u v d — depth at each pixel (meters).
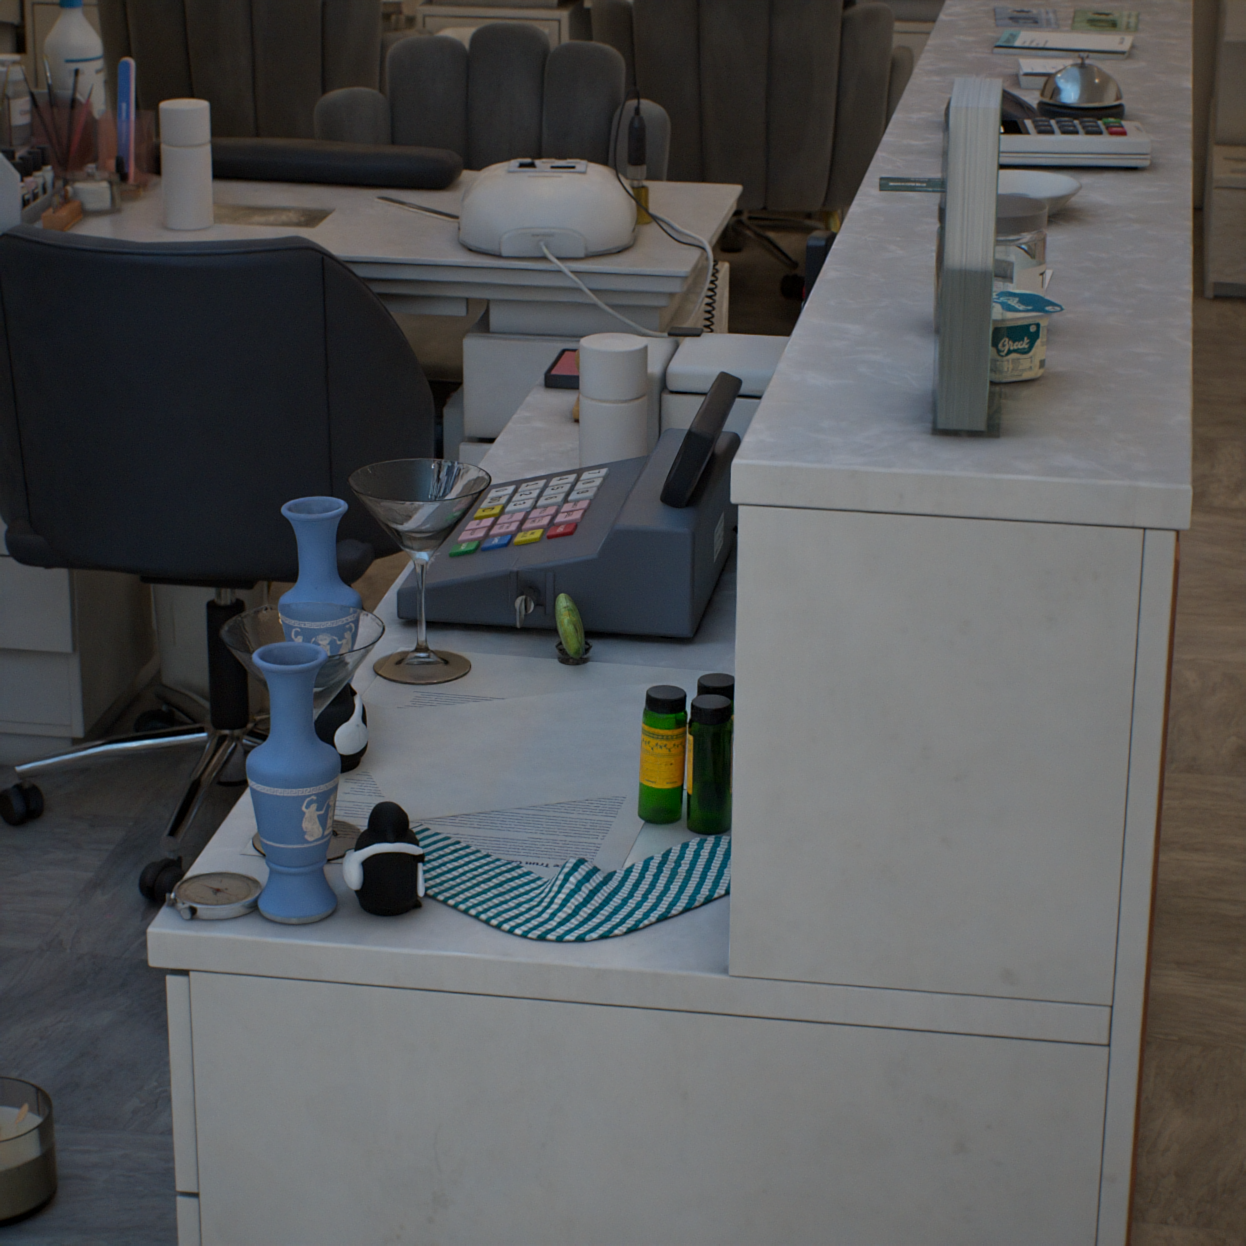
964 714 2.075
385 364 3.936
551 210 4.087
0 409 4.021
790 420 2.128
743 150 5.987
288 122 6.143
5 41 6.868
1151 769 2.066
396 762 2.511
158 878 4.039
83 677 4.423
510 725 2.585
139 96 6.195
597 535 2.804
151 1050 3.693
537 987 2.192
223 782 4.295
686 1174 2.222
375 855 2.230
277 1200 2.284
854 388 2.203
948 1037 2.153
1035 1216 2.187
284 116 6.137
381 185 4.477
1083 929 2.111
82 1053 3.684
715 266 4.505
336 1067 2.240
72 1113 3.550
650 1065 2.198
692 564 2.740
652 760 2.387
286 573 3.985
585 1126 2.222
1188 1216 3.357
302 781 2.193
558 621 2.695
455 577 2.785
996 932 2.122
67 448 3.929
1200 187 7.863
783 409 2.153
